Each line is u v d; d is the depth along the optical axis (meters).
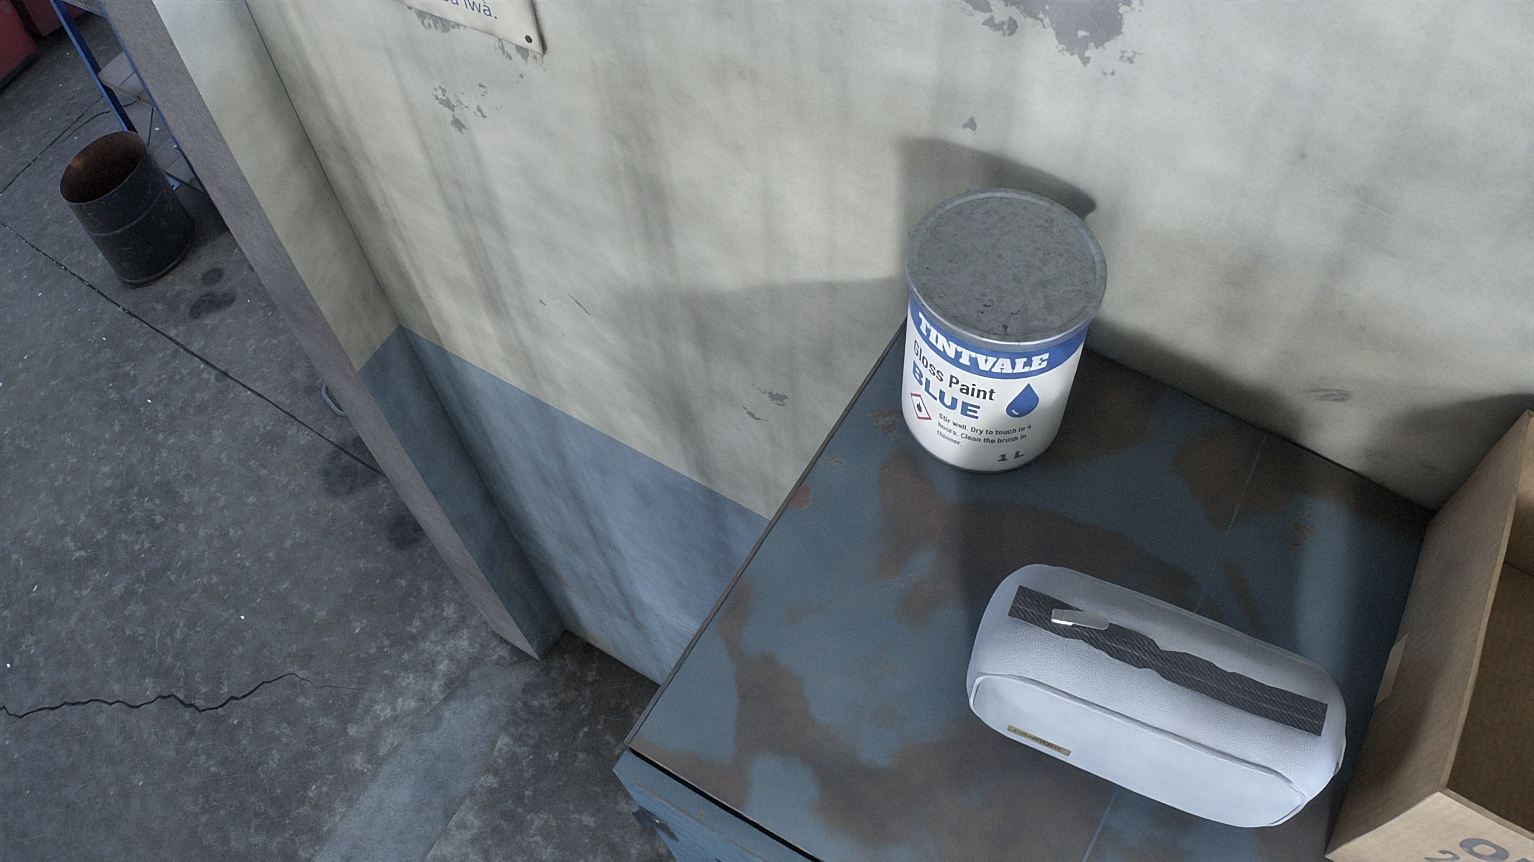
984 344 0.658
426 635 2.659
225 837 2.386
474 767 2.484
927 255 0.690
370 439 1.863
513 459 1.844
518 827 2.412
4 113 3.865
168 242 3.260
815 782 0.679
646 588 2.011
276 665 2.617
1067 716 0.597
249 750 2.501
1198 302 0.749
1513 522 0.701
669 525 1.677
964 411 0.730
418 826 2.410
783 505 0.781
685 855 0.879
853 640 0.728
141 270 3.252
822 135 0.824
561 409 1.545
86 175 3.153
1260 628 0.723
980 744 0.689
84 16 4.182
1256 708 0.576
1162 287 0.758
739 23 0.774
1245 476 0.785
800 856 0.661
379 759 2.494
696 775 0.683
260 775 2.468
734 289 1.061
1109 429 0.808
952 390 0.718
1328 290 0.675
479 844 2.391
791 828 0.664
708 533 1.615
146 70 1.157
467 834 2.402
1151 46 0.610
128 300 3.269
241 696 2.575
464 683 2.593
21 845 2.348
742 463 1.361
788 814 0.669
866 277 0.936
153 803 2.423
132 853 2.355
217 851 2.367
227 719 2.541
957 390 0.714
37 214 3.518
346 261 1.474
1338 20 0.530
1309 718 0.569
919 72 0.723
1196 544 0.758
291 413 3.014
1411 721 0.596
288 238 1.353
